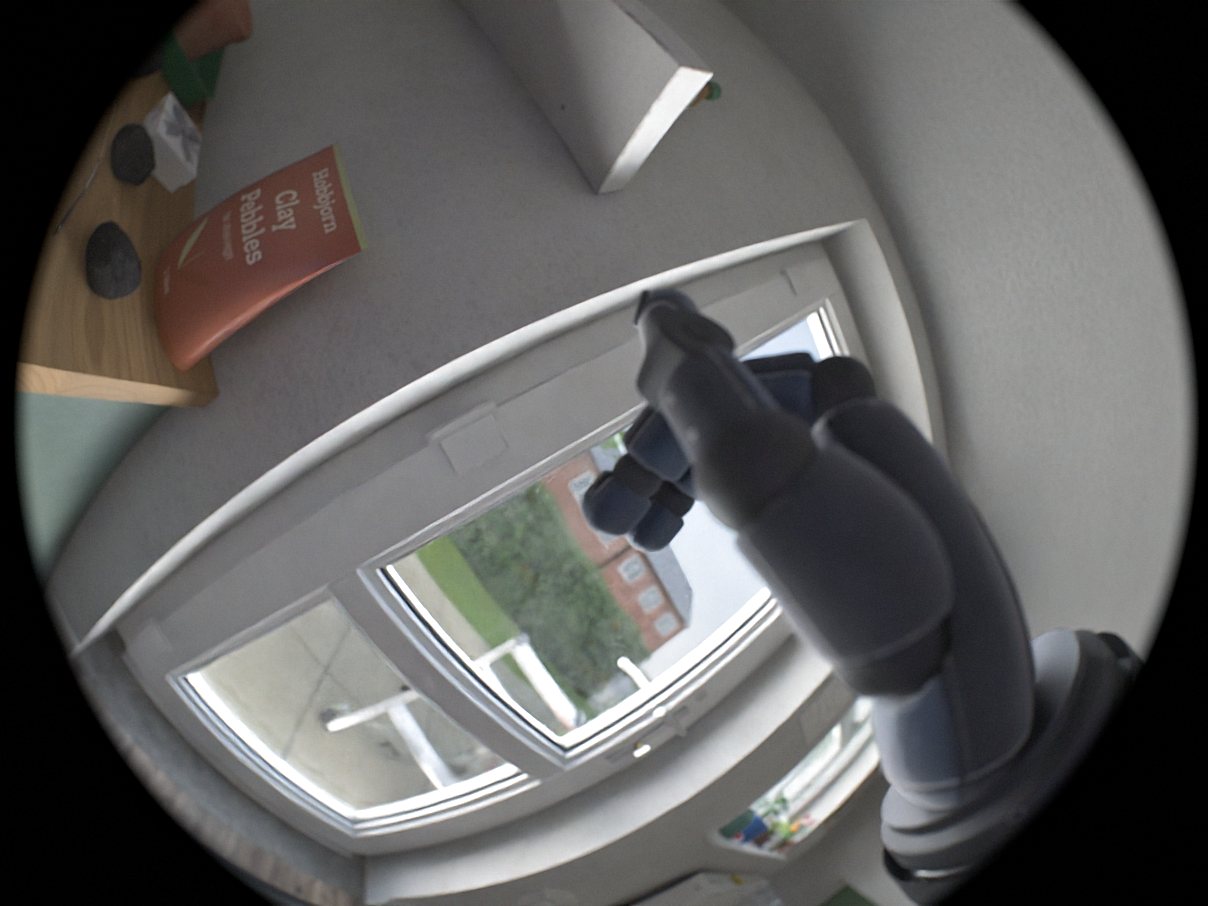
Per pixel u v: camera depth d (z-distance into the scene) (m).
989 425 0.634
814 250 0.745
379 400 0.267
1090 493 0.295
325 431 0.246
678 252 0.384
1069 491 0.374
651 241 0.371
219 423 0.197
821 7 0.342
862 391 0.054
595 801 0.447
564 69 0.241
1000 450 0.613
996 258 0.437
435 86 0.267
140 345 0.091
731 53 0.485
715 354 0.060
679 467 0.091
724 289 0.611
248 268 0.156
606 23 0.166
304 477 0.353
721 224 0.414
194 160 0.109
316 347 0.242
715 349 0.061
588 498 0.094
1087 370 0.274
